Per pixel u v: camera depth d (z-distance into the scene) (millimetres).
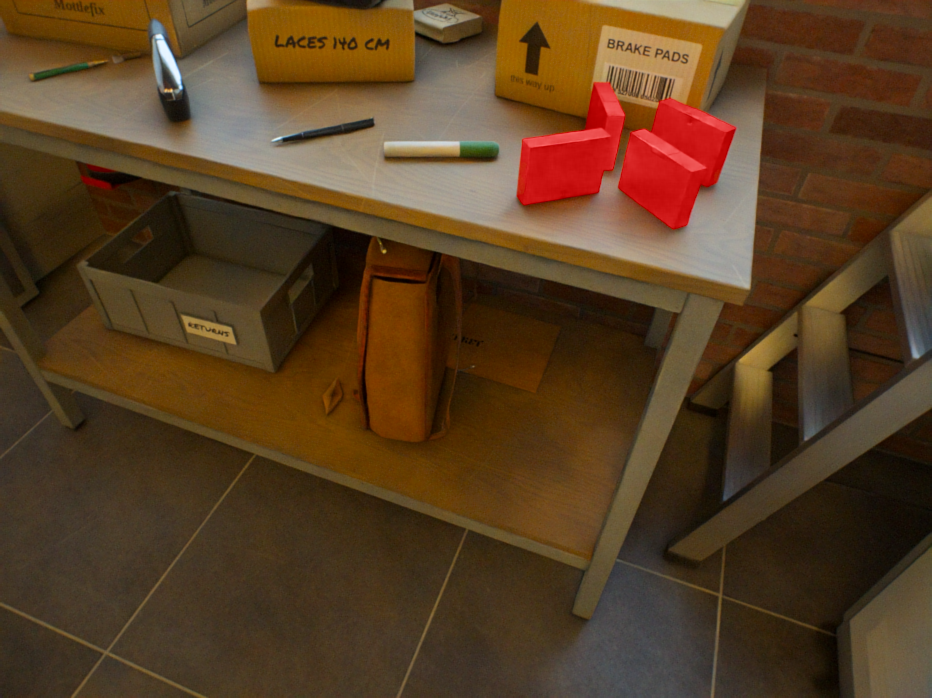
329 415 1214
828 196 1158
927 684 853
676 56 748
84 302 1748
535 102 863
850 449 960
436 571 1232
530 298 1559
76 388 1291
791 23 1008
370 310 989
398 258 953
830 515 1355
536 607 1189
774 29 1021
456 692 1079
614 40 768
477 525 1089
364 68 887
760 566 1265
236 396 1239
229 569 1219
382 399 1085
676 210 652
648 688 1095
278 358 1287
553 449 1177
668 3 759
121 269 1349
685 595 1217
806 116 1085
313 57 869
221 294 1447
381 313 978
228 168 729
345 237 1642
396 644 1131
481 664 1113
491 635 1149
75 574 1200
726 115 872
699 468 1429
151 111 814
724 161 720
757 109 890
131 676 1077
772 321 1367
